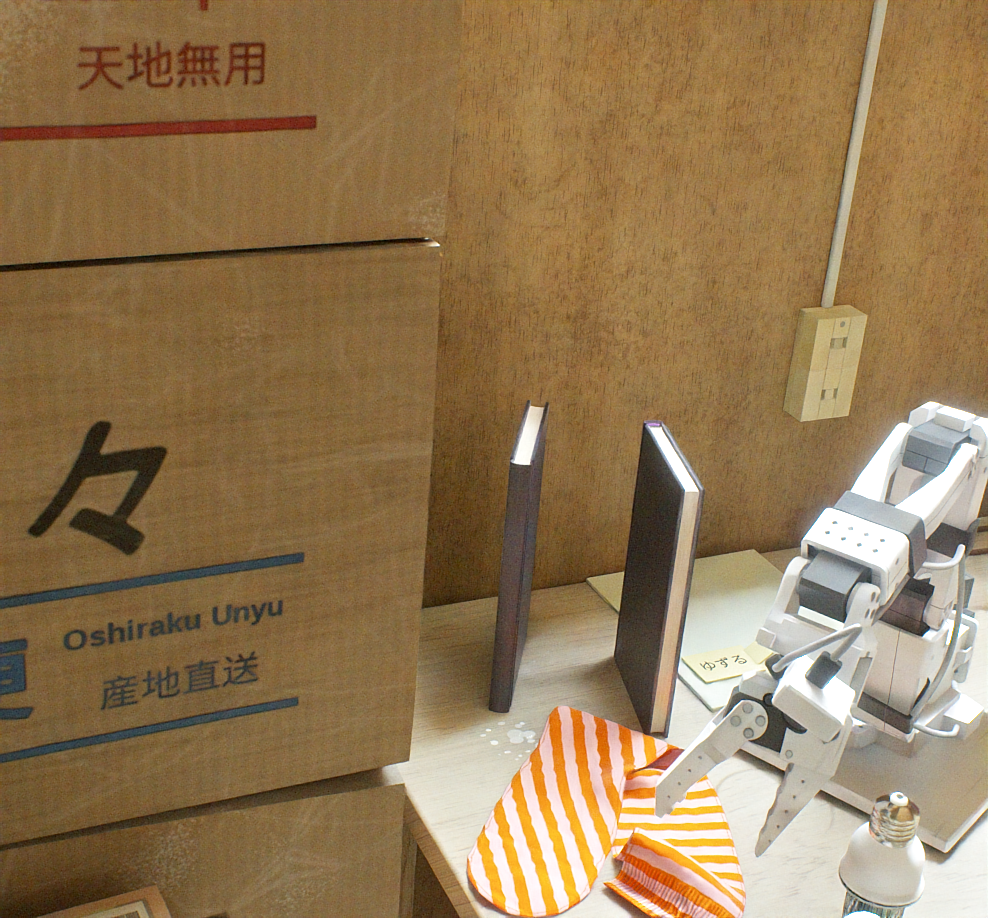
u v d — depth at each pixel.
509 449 1.203
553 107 1.090
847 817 1.019
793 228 1.224
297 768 0.808
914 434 0.937
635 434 1.248
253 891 0.826
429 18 0.661
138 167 0.635
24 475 0.669
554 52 1.072
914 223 1.274
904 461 0.944
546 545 1.260
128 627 0.724
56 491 0.679
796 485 1.347
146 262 0.658
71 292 0.647
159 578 0.719
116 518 0.696
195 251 0.664
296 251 0.686
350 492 0.745
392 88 0.668
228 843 0.807
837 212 1.234
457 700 1.108
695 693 1.136
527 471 1.013
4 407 0.653
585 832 0.981
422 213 0.704
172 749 0.767
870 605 0.853
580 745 1.055
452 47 0.673
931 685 0.987
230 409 0.699
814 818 1.016
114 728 0.747
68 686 0.725
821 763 0.856
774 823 0.870
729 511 1.328
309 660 0.778
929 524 0.900
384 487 0.753
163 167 0.639
